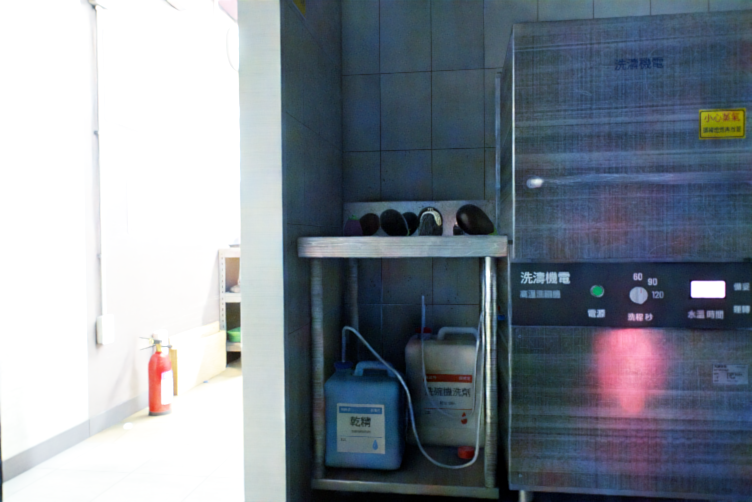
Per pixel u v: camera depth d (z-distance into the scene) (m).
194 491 2.107
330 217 2.206
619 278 1.615
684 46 1.572
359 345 2.449
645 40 1.585
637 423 1.630
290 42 1.708
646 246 1.598
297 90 1.777
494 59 2.344
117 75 2.919
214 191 4.055
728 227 1.568
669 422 1.618
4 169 2.204
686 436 1.611
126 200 2.999
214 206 4.054
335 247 1.736
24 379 2.299
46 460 2.408
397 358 2.428
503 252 1.669
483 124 2.356
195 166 3.770
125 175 2.991
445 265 2.391
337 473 1.837
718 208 1.570
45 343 2.415
